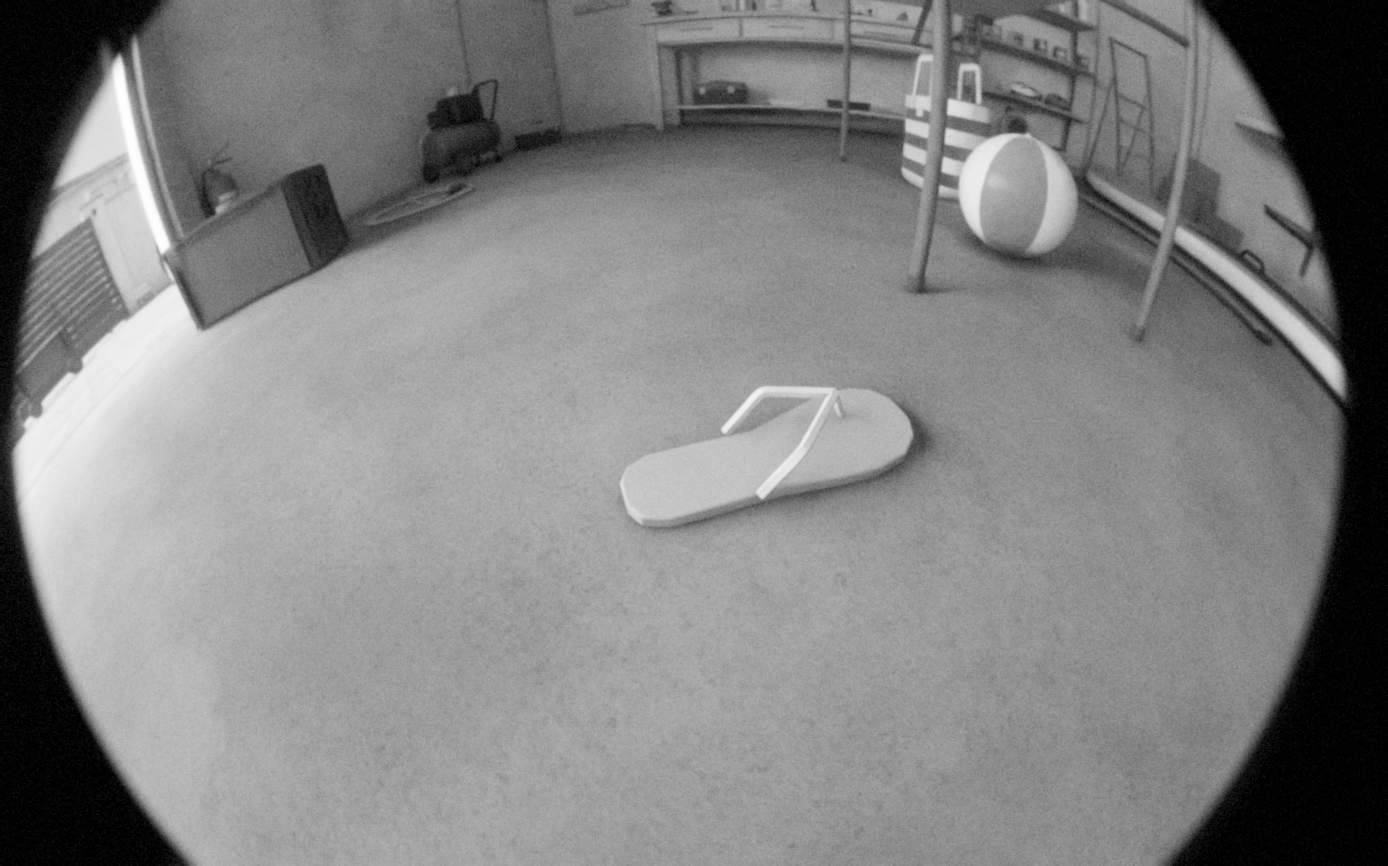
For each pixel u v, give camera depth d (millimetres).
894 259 677
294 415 455
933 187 478
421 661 232
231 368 609
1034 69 2050
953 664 211
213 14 549
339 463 380
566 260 744
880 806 156
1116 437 329
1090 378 406
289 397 491
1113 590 215
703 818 165
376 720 196
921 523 293
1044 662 194
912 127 1123
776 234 782
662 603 266
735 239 767
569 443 384
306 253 986
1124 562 228
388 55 1615
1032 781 140
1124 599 206
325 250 1080
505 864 140
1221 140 1226
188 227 875
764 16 2155
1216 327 526
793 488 318
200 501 336
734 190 1089
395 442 400
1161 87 1463
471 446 389
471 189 1562
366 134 1716
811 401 385
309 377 527
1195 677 132
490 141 2231
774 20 2167
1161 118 1655
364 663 226
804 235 774
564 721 209
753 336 501
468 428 409
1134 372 410
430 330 586
